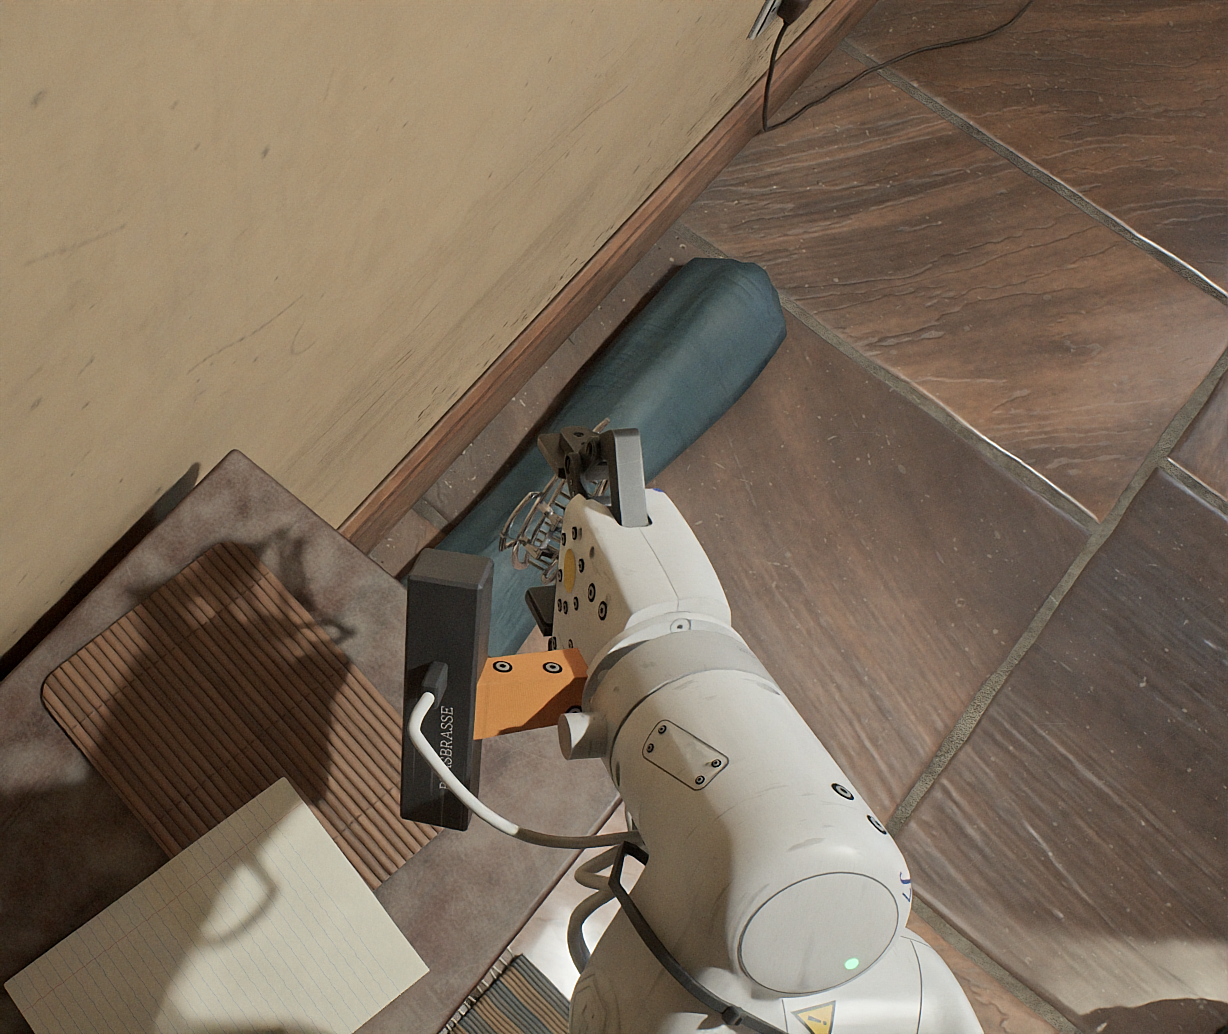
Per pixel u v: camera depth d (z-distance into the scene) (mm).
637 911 492
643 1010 486
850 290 1951
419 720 533
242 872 857
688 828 478
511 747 895
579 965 548
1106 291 1967
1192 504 1860
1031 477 1867
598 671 570
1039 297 1959
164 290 745
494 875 867
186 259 740
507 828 540
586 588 608
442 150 967
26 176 557
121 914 847
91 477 847
